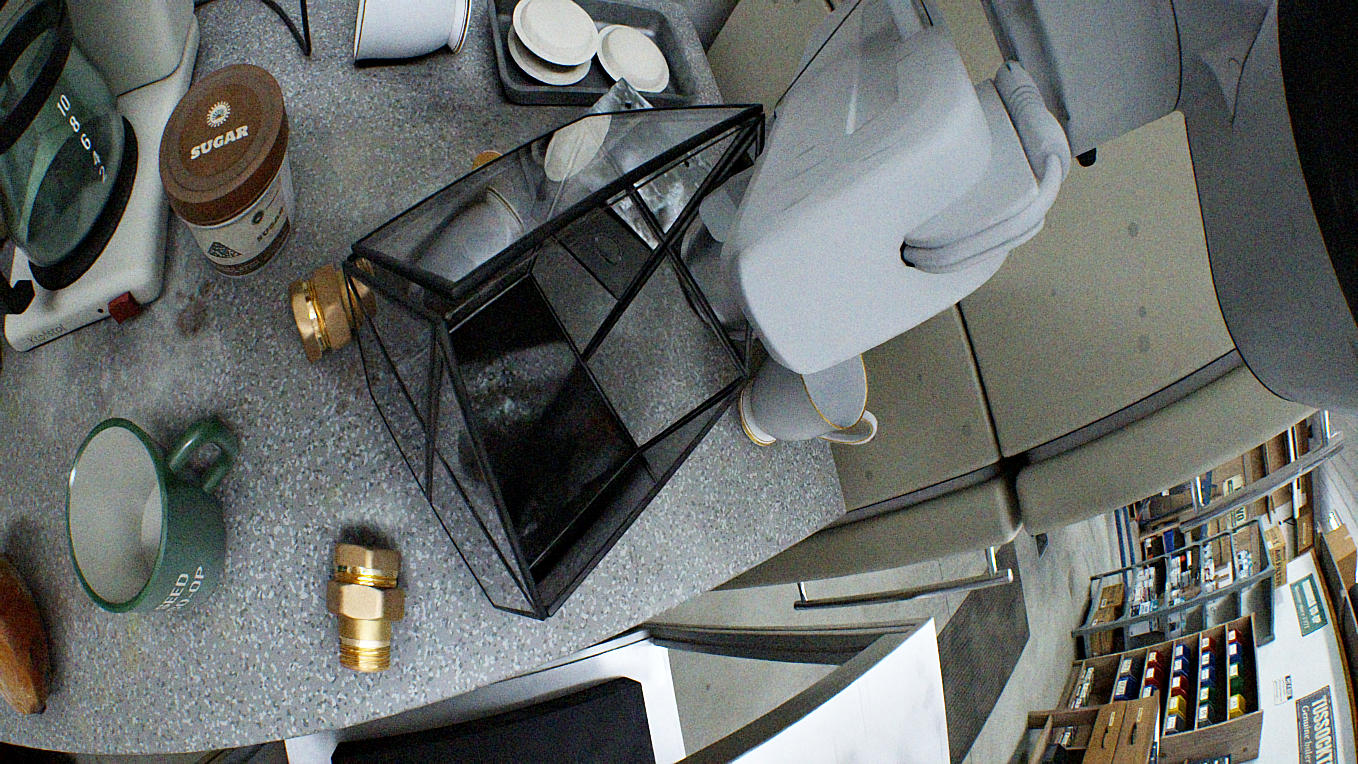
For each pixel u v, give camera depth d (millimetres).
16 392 131
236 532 232
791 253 107
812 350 120
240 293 269
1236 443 165
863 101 126
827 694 429
